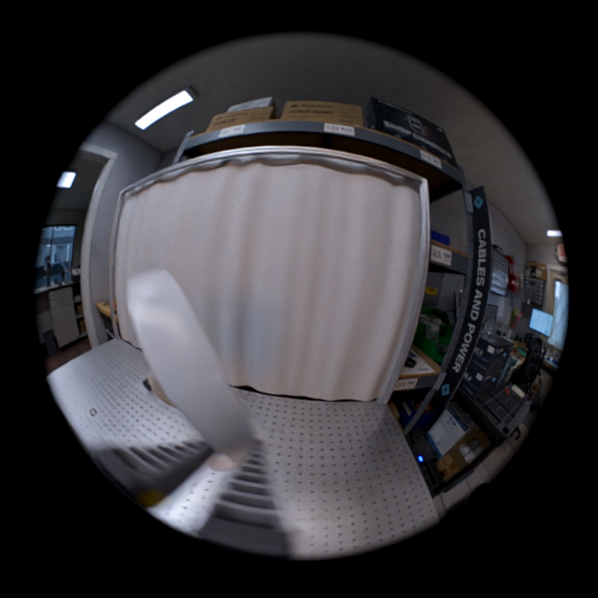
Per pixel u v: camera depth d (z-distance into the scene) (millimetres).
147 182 379
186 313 70
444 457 280
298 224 402
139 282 70
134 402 244
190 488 101
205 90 307
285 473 212
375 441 301
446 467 220
